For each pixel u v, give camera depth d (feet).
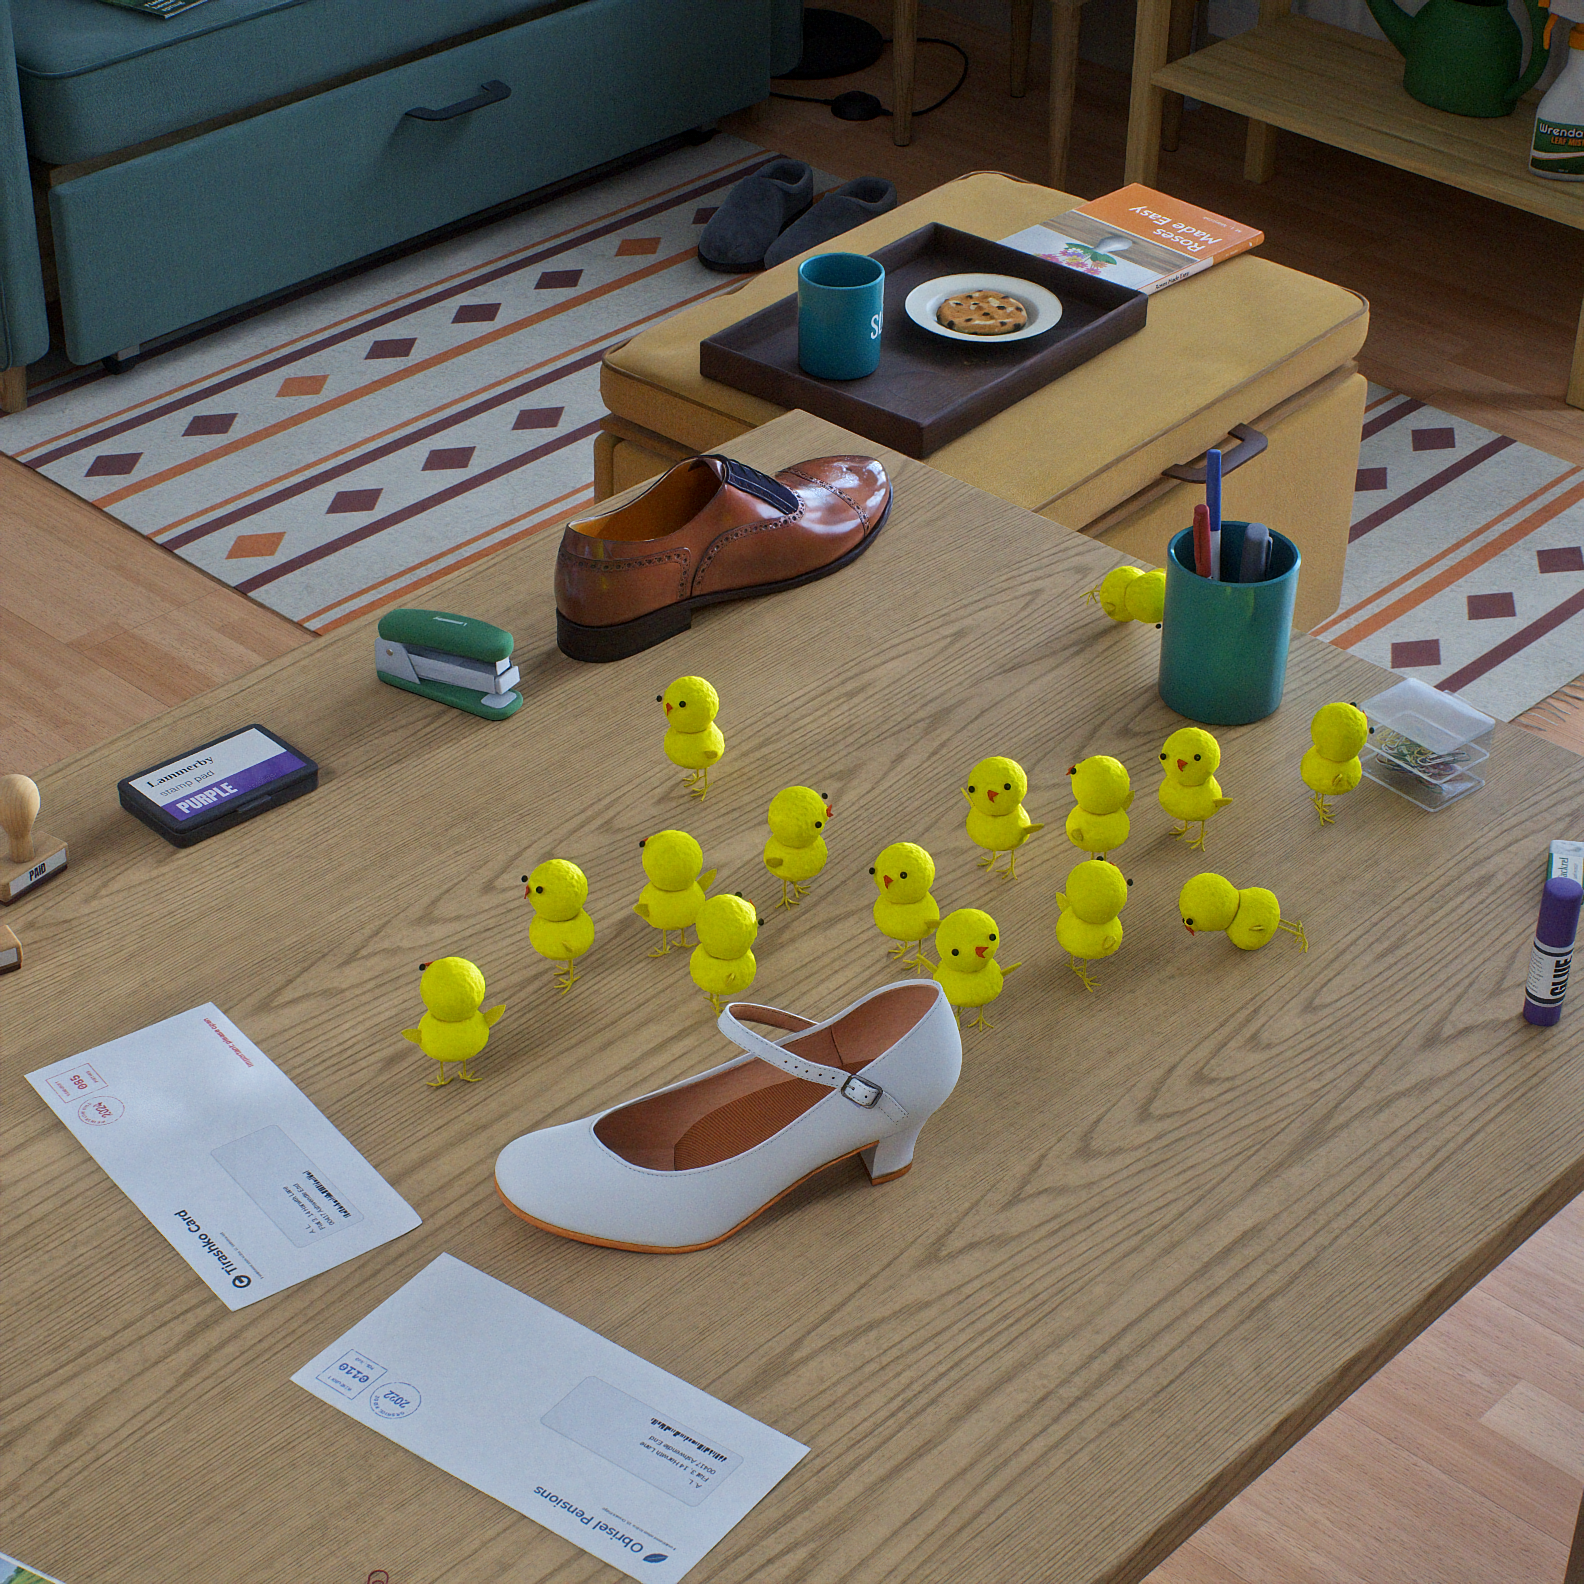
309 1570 4.652
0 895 5.946
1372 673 6.713
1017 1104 5.541
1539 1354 8.552
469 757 6.399
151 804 6.154
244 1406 4.920
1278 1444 4.956
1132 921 5.983
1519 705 11.170
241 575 11.757
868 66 15.946
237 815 6.175
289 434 12.653
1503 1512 8.085
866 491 7.116
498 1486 4.787
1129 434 9.777
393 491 12.289
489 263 13.973
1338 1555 7.958
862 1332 5.074
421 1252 5.210
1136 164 14.105
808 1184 5.361
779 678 6.660
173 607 11.591
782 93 15.649
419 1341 5.035
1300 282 10.680
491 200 13.951
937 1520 4.750
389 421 12.754
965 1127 5.489
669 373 10.057
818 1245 5.239
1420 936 5.959
